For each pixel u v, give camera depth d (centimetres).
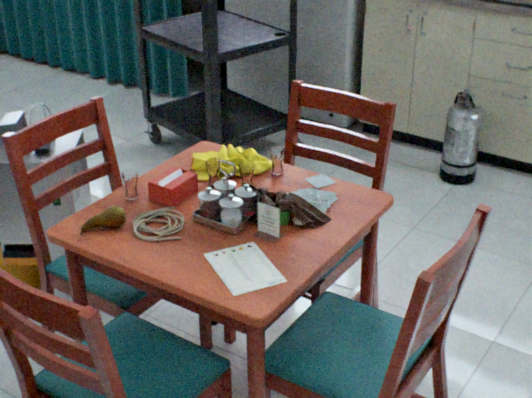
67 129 263.9
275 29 418.8
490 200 391.7
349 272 336.3
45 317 172.8
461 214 379.6
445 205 387.4
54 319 171.5
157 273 203.4
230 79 493.7
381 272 336.3
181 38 405.8
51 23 547.7
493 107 406.4
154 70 505.7
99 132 274.8
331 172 419.1
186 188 237.3
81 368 183.0
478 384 275.3
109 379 174.4
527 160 407.8
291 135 290.0
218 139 401.5
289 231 221.6
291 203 229.9
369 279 251.1
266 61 472.2
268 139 456.3
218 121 396.9
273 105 482.9
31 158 279.6
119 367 216.0
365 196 239.5
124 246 214.9
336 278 266.7
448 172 404.7
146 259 209.2
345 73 444.8
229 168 248.6
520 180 410.5
